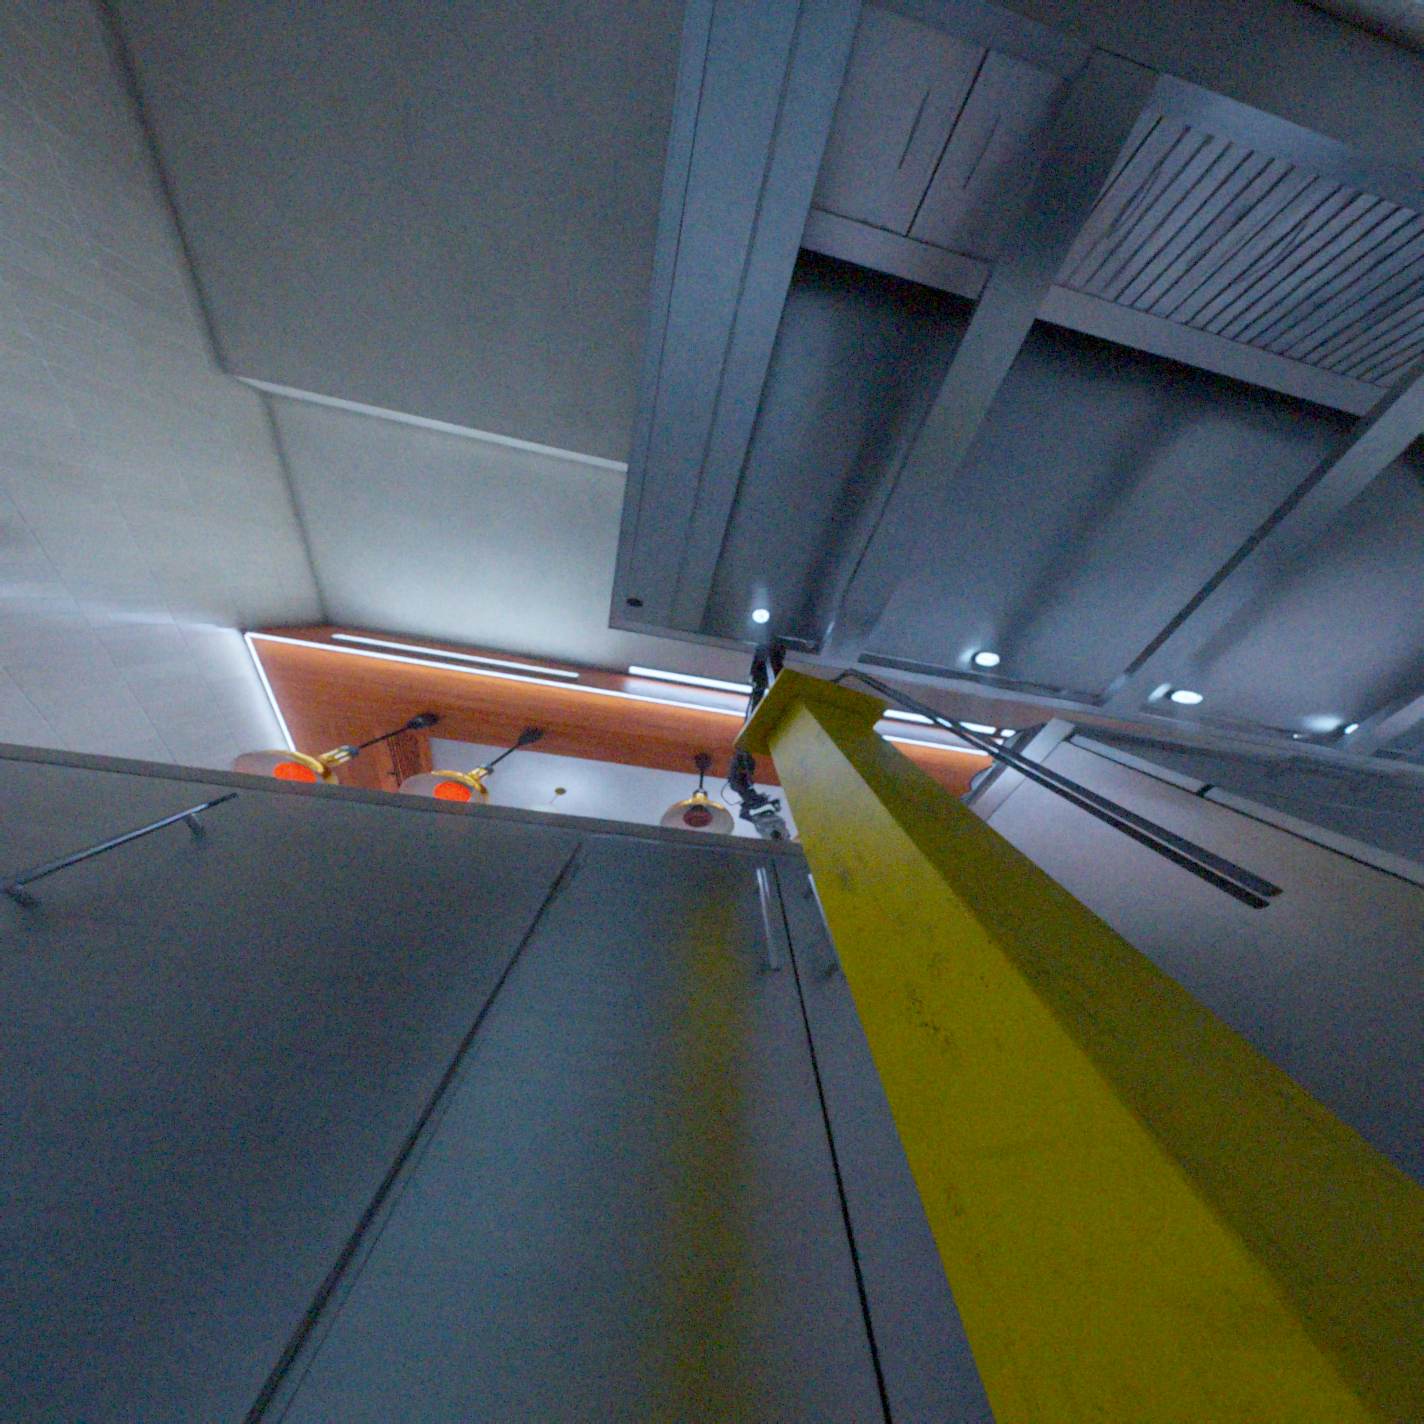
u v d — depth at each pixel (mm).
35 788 481
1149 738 535
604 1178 258
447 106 1068
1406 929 263
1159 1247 81
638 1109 295
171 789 522
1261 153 937
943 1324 227
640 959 413
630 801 2697
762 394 1477
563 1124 279
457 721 1884
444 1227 227
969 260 1178
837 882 238
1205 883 362
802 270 1301
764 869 592
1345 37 812
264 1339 187
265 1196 226
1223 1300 73
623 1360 199
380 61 1029
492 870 491
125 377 1165
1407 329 1200
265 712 1810
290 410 1519
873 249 1183
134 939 342
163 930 353
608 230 1192
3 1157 222
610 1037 337
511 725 1899
